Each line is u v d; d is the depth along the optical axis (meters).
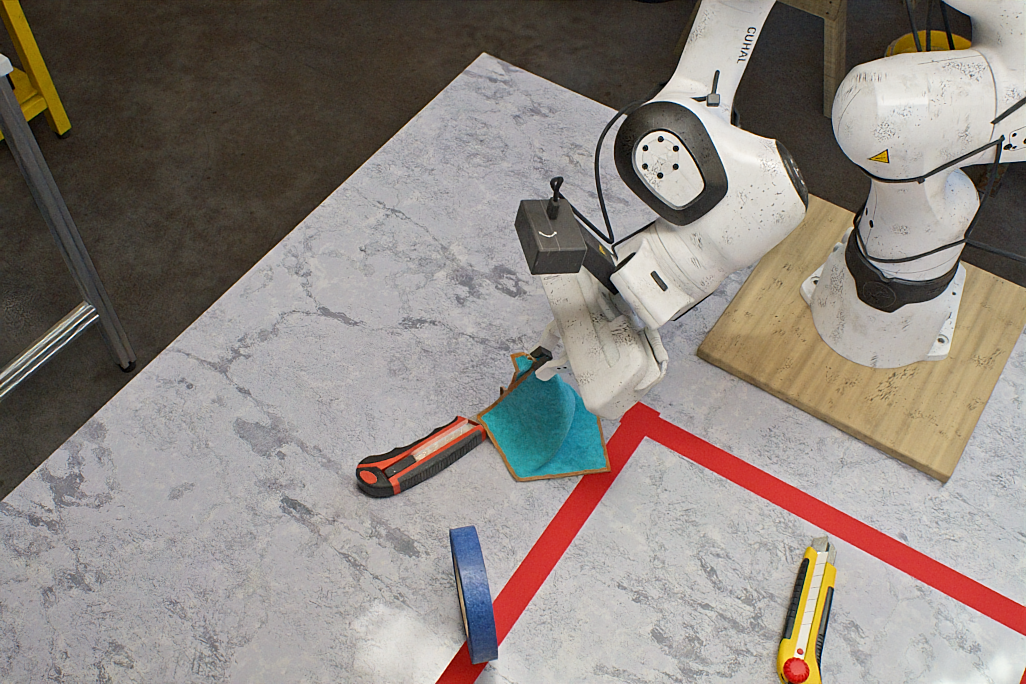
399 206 1.444
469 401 1.257
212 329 1.319
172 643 1.082
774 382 1.255
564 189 1.464
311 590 1.116
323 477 1.196
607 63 2.753
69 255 1.881
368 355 1.296
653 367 1.003
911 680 1.062
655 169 0.961
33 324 2.245
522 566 1.133
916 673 1.066
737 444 1.223
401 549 1.144
